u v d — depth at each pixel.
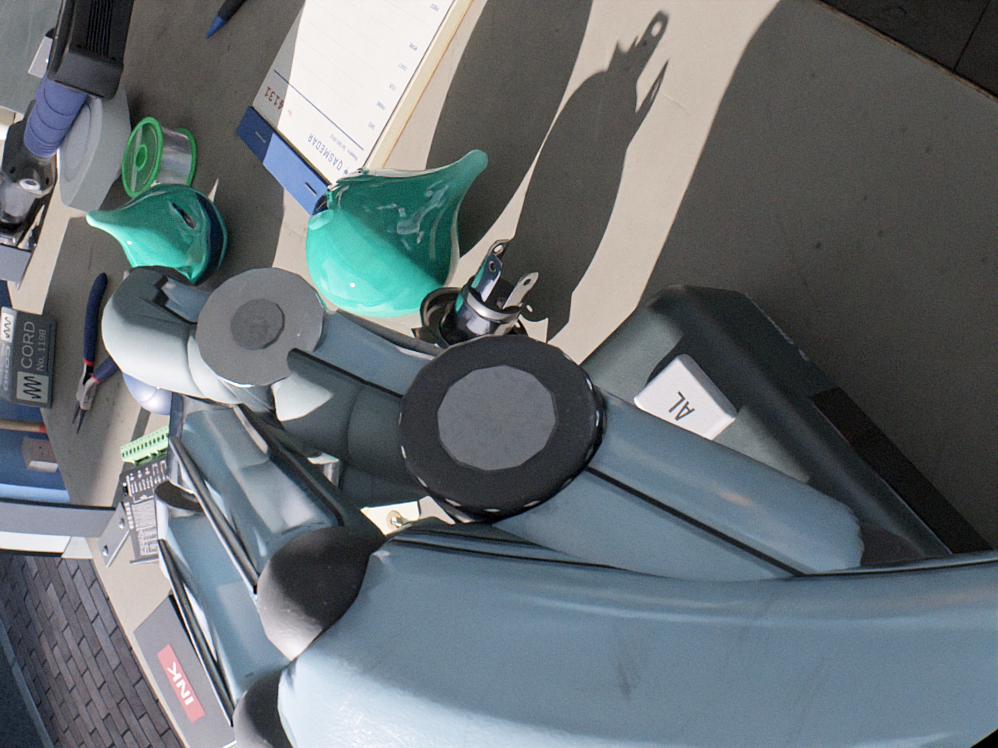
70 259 0.538
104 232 0.512
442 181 0.288
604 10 0.310
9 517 0.341
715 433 0.158
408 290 0.271
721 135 0.259
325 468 0.143
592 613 0.053
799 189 0.234
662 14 0.292
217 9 0.506
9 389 0.472
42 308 0.550
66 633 1.846
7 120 0.726
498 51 0.337
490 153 0.320
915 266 0.200
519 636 0.052
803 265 0.223
